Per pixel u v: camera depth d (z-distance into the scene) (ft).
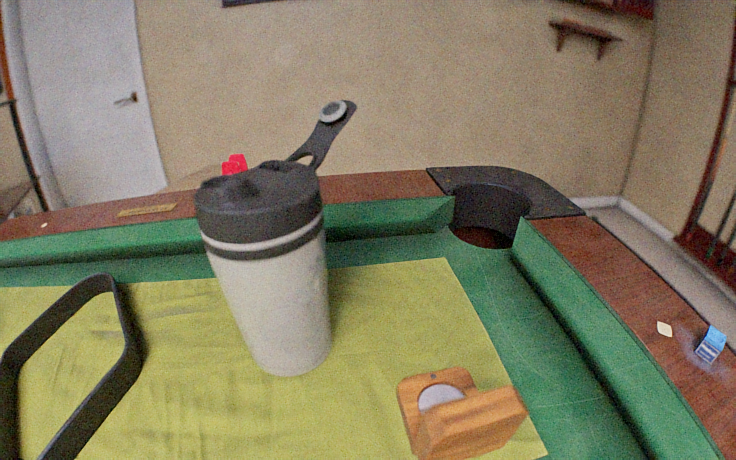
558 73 5.317
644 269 0.966
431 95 5.352
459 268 1.261
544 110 5.703
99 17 3.841
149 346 0.905
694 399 0.500
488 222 1.718
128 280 1.200
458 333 0.973
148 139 4.940
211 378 0.827
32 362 0.753
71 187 5.325
